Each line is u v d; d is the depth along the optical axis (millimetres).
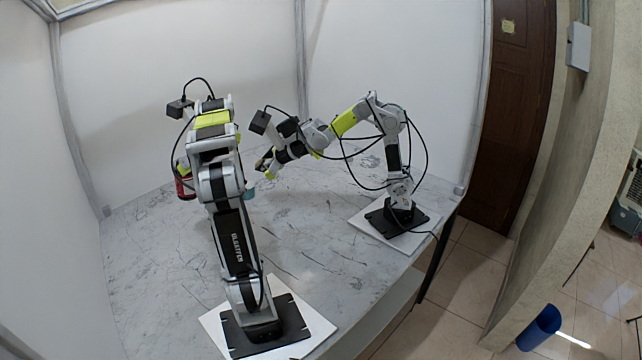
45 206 302
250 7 1004
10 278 111
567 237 599
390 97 1078
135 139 870
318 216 857
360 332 1029
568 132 858
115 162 827
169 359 399
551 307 907
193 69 953
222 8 912
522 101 1347
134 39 695
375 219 807
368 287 608
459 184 940
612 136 384
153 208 888
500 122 1531
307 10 1171
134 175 915
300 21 1194
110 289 529
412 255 693
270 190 995
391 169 705
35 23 242
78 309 278
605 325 762
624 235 1399
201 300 559
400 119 644
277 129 753
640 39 189
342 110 1305
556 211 779
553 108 1177
